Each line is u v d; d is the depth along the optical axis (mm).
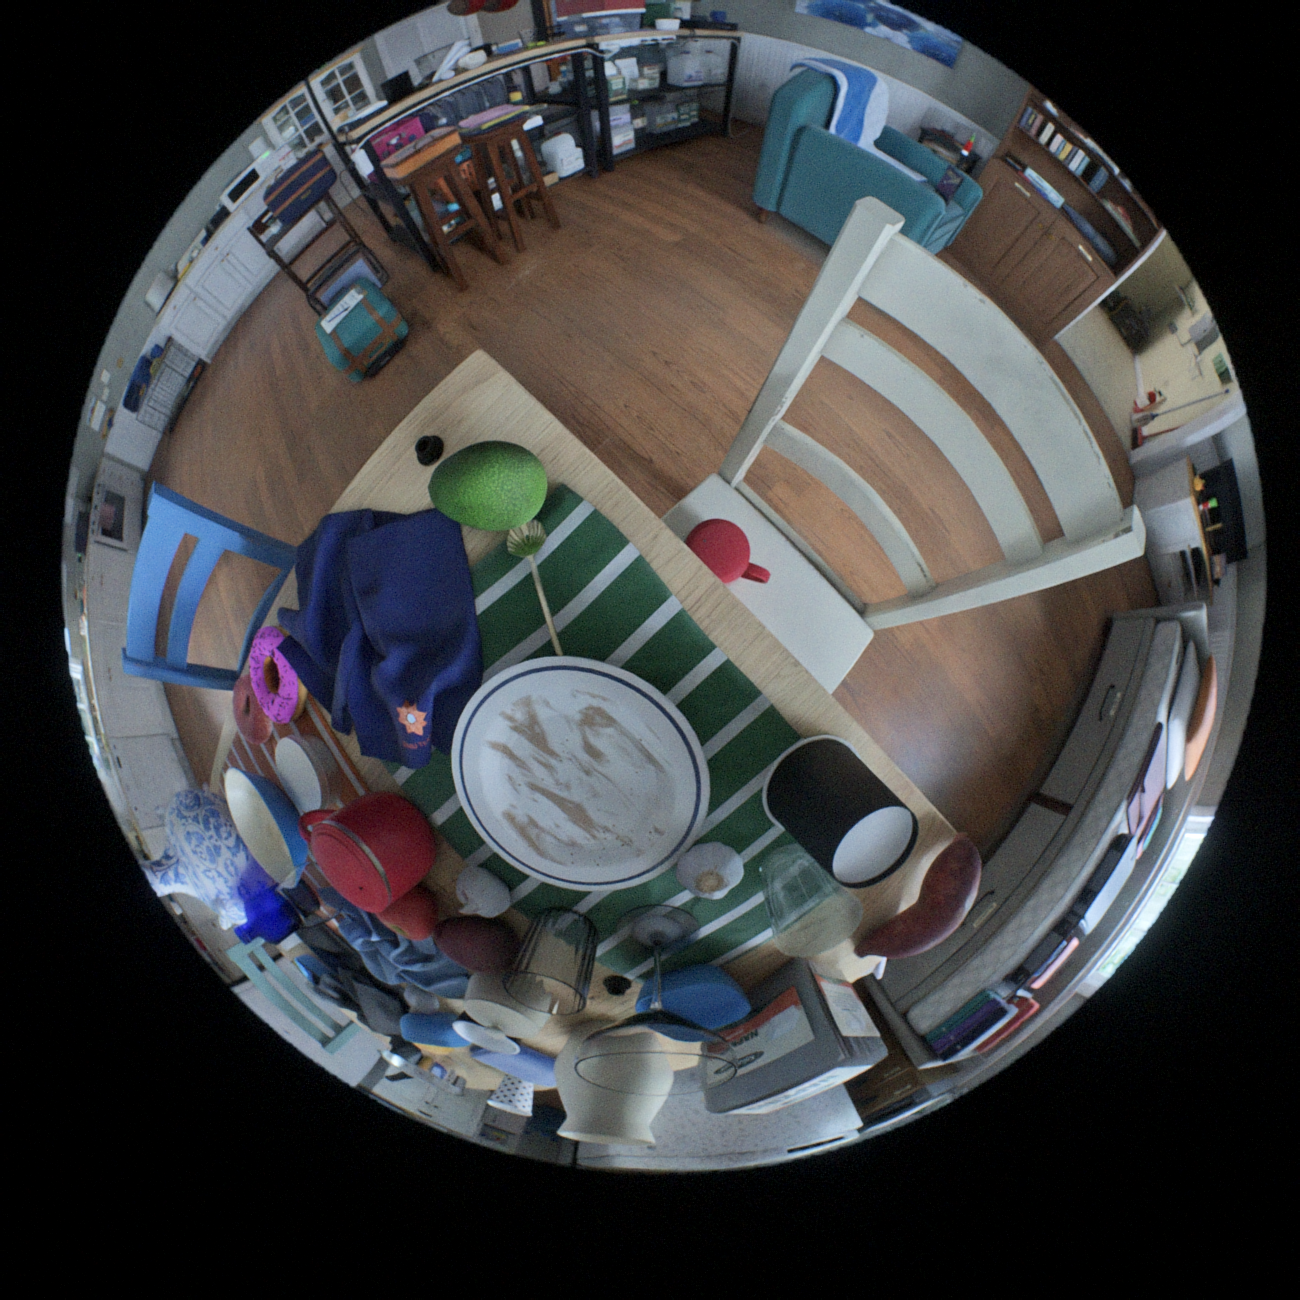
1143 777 415
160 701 860
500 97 783
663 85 938
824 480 510
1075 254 606
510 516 267
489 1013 171
